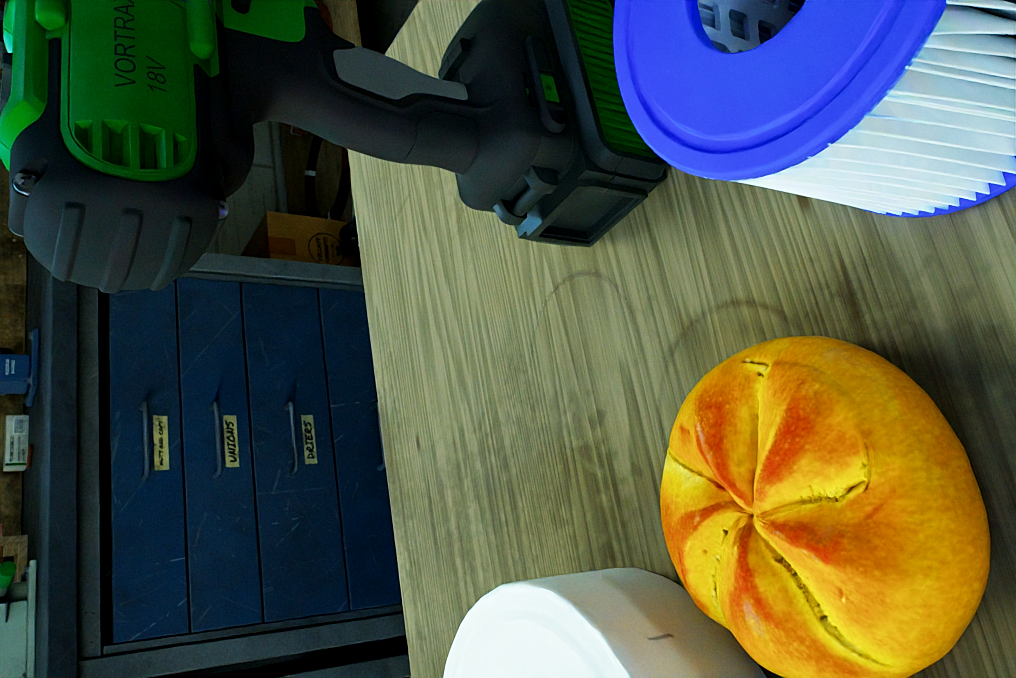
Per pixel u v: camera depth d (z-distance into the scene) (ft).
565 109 1.062
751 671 0.939
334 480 5.862
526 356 1.380
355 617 5.604
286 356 6.015
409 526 1.710
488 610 1.115
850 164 0.670
